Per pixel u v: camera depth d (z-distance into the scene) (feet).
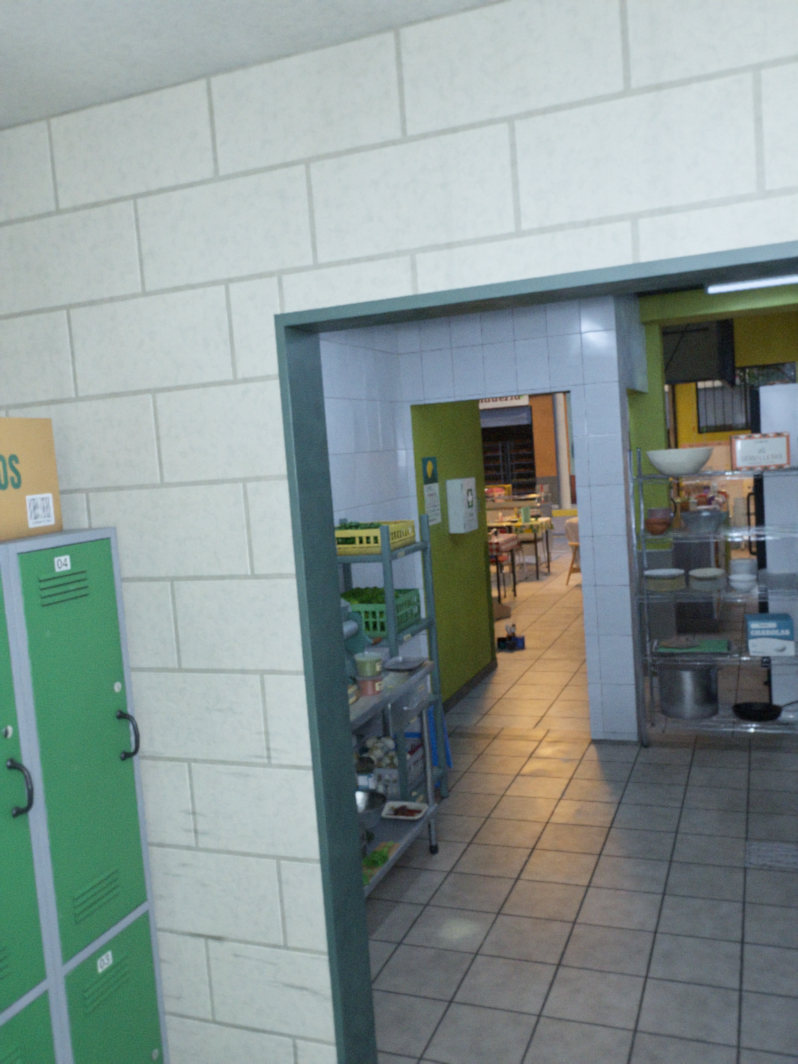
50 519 6.334
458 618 22.255
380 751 15.437
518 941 11.257
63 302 6.598
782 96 4.801
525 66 5.258
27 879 5.636
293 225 5.884
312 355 6.334
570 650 26.459
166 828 6.758
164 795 6.733
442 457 21.611
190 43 5.528
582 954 10.869
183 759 6.643
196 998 6.822
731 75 4.882
